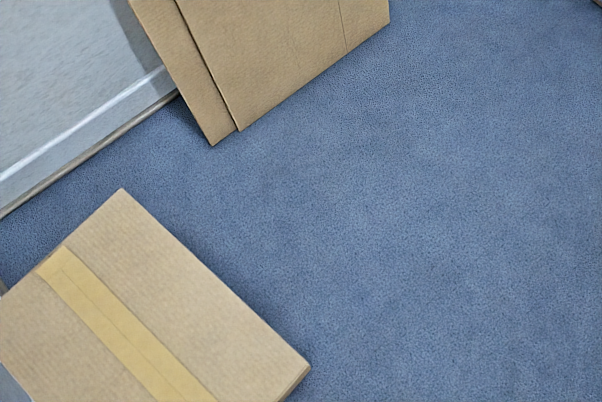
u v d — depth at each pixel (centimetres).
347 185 97.0
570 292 89.1
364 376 85.2
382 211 95.0
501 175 96.9
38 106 85.7
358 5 100.2
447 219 94.2
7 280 92.4
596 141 98.8
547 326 87.2
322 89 104.3
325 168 98.3
